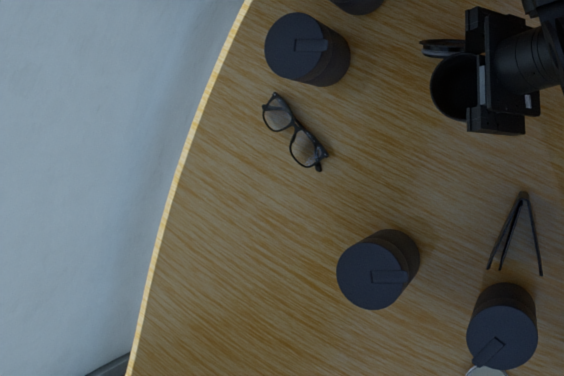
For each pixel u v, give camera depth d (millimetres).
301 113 719
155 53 683
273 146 715
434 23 725
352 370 682
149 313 695
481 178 704
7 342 515
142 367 685
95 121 584
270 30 607
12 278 494
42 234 524
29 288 524
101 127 602
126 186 706
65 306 601
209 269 700
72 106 526
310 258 699
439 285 692
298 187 709
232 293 696
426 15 727
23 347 542
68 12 466
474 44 582
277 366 684
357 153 711
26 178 475
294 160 713
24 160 465
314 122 717
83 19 497
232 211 708
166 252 704
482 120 501
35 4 415
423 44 652
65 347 623
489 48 503
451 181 705
